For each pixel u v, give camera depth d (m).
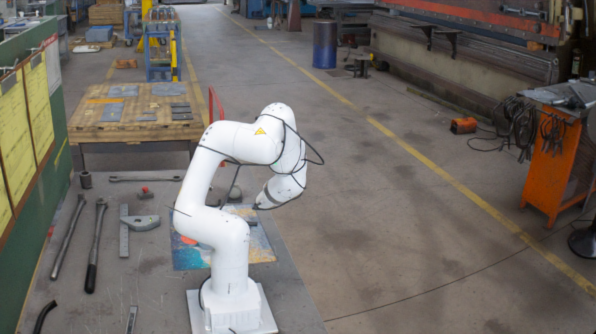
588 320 1.097
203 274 1.024
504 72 4.023
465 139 3.871
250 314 0.785
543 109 2.299
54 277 0.940
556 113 2.161
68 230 1.173
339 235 2.548
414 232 2.456
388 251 2.298
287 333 0.787
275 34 11.015
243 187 1.523
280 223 2.752
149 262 1.071
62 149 1.472
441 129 4.215
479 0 4.504
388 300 1.846
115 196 1.442
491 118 4.232
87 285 0.914
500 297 1.611
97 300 0.890
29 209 1.008
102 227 1.236
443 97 5.272
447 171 3.252
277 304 0.893
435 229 2.443
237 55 8.467
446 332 1.490
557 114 2.150
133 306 0.872
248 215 1.326
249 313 0.784
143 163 3.736
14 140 0.905
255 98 5.670
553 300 1.399
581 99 2.018
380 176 3.325
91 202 1.388
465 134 3.998
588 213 2.050
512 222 2.291
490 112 4.257
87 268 0.992
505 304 1.540
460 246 2.191
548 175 2.170
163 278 1.002
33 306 0.826
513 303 1.522
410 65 5.952
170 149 3.094
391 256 2.241
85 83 6.450
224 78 6.729
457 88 4.781
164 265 1.060
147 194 1.435
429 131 4.196
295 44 9.563
